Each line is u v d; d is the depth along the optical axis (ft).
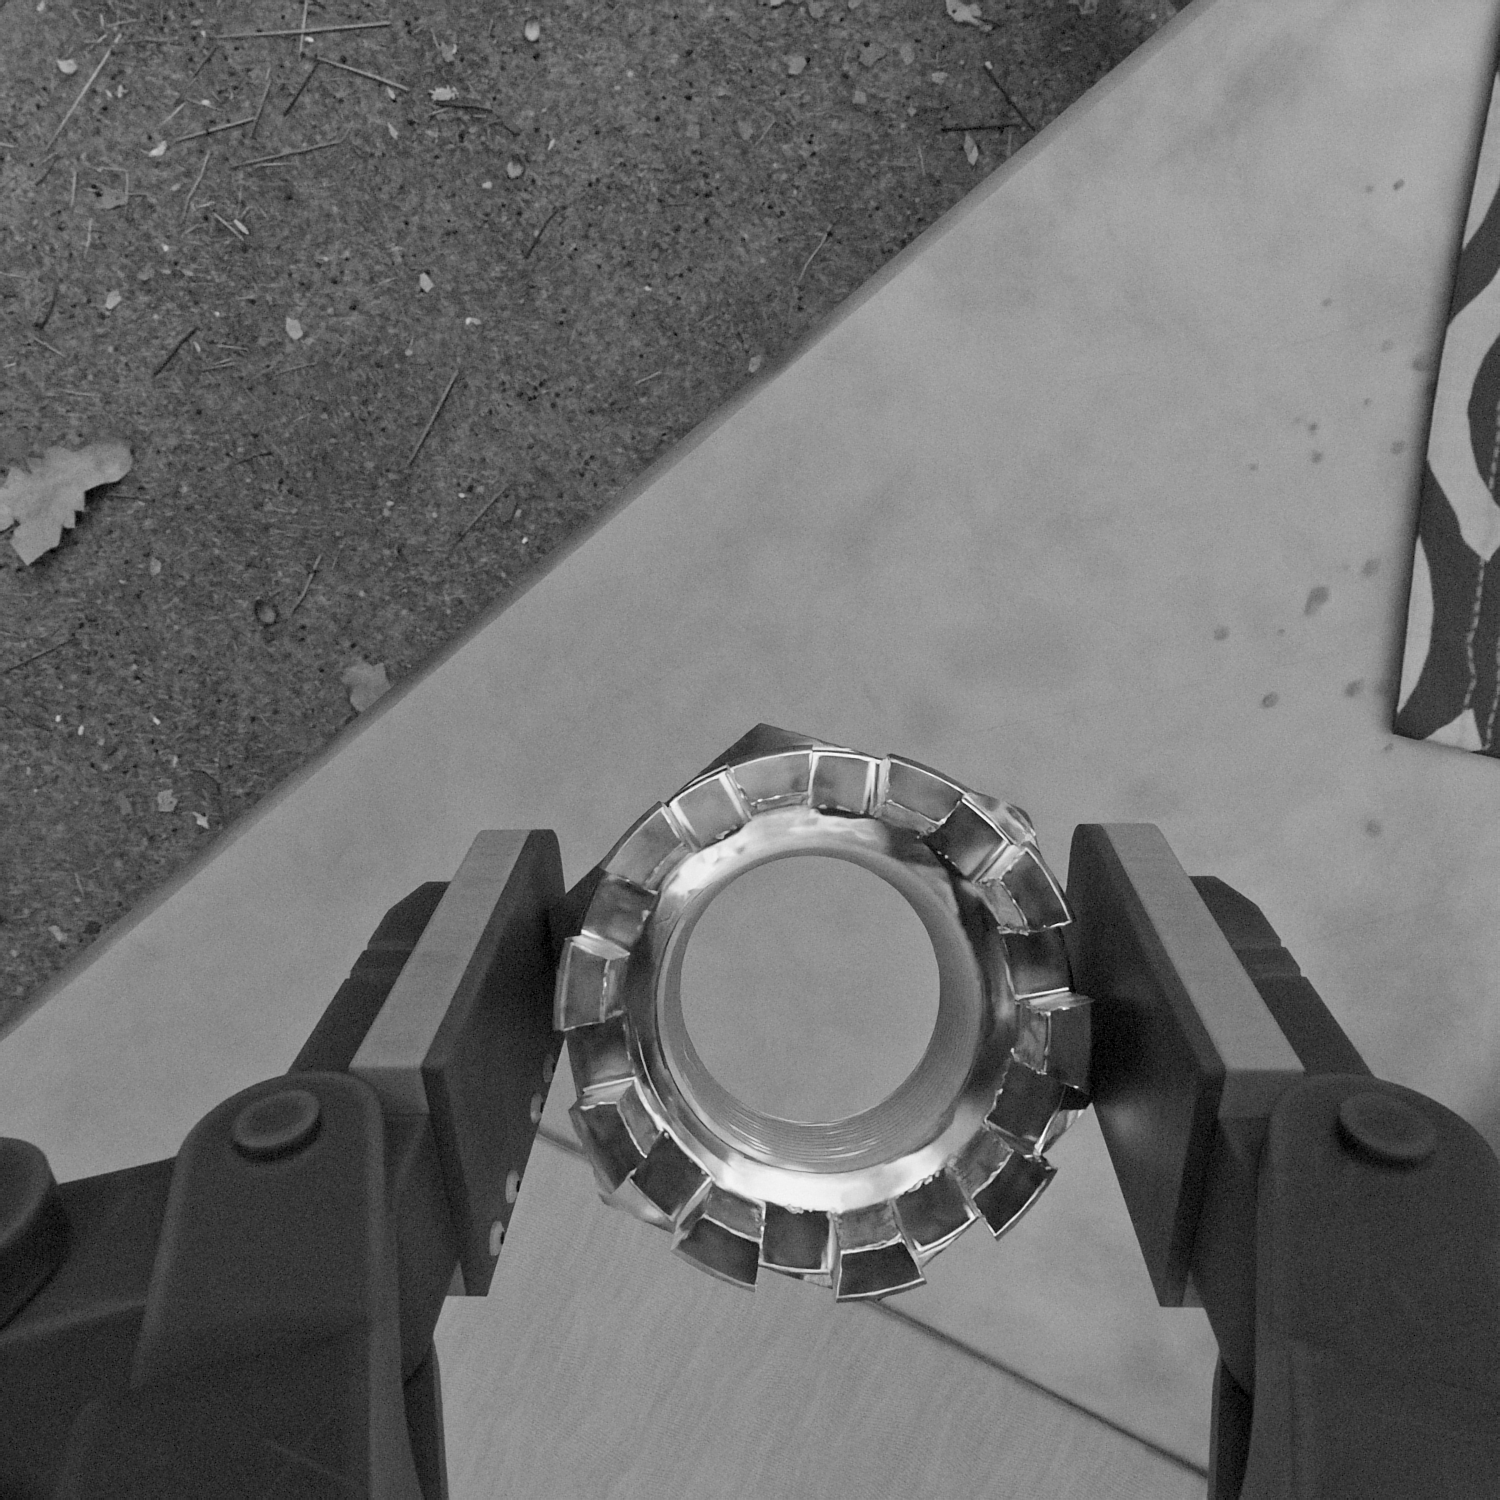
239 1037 0.676
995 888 0.308
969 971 0.332
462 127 3.475
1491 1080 0.670
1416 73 0.664
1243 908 0.314
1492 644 0.658
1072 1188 0.673
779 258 3.478
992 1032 0.327
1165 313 0.667
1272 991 0.280
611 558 0.671
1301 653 0.668
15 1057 0.678
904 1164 0.323
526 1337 0.661
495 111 3.481
